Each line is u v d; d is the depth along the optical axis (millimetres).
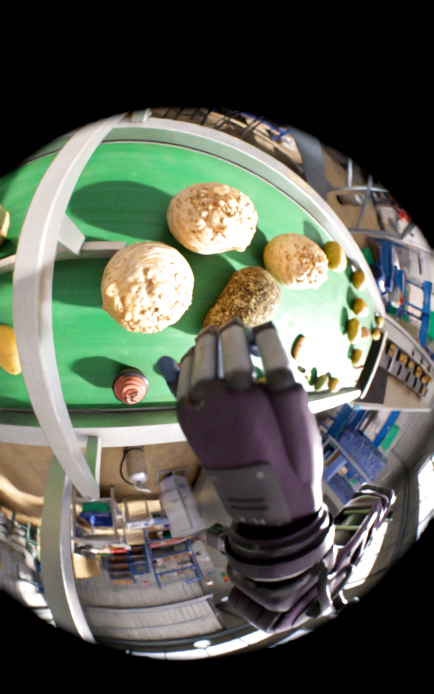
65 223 73
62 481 208
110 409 330
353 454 1852
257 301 209
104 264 193
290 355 413
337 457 1797
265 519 52
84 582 2292
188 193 103
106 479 1687
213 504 1611
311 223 220
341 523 84
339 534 65
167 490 1752
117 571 3412
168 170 119
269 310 221
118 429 291
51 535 116
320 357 476
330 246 230
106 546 1252
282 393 51
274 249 192
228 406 59
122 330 256
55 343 223
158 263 129
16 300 61
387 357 924
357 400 1112
